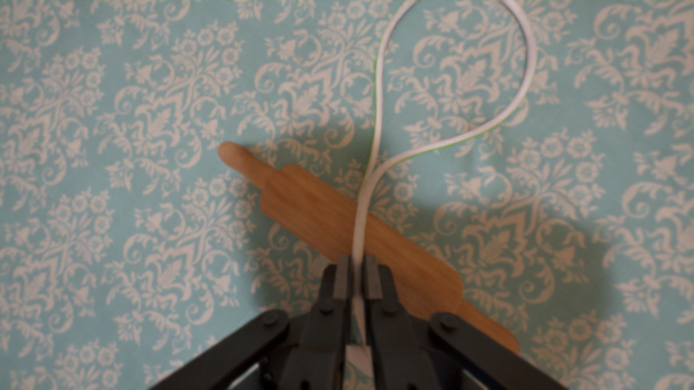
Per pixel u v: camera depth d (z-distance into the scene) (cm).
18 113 22.1
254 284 19.2
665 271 16.3
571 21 17.6
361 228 12.3
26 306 21.2
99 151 21.1
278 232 19.2
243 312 19.2
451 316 7.8
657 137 16.7
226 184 19.8
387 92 18.7
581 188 17.1
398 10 18.3
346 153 18.9
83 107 21.4
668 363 16.1
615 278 16.6
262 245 19.3
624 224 16.7
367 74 18.9
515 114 17.7
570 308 16.8
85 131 21.3
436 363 7.5
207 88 20.3
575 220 17.0
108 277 20.5
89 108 21.3
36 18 22.3
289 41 19.7
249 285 19.2
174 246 20.0
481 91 18.0
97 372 20.3
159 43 20.9
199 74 20.4
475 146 17.9
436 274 14.3
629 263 16.6
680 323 16.1
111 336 20.3
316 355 6.2
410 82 18.6
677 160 16.5
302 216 14.8
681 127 16.6
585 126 17.2
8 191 21.9
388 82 18.8
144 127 20.7
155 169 20.5
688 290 16.2
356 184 18.7
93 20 21.7
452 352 7.0
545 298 17.0
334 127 19.0
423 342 7.7
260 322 8.0
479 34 18.2
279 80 19.7
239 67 20.1
